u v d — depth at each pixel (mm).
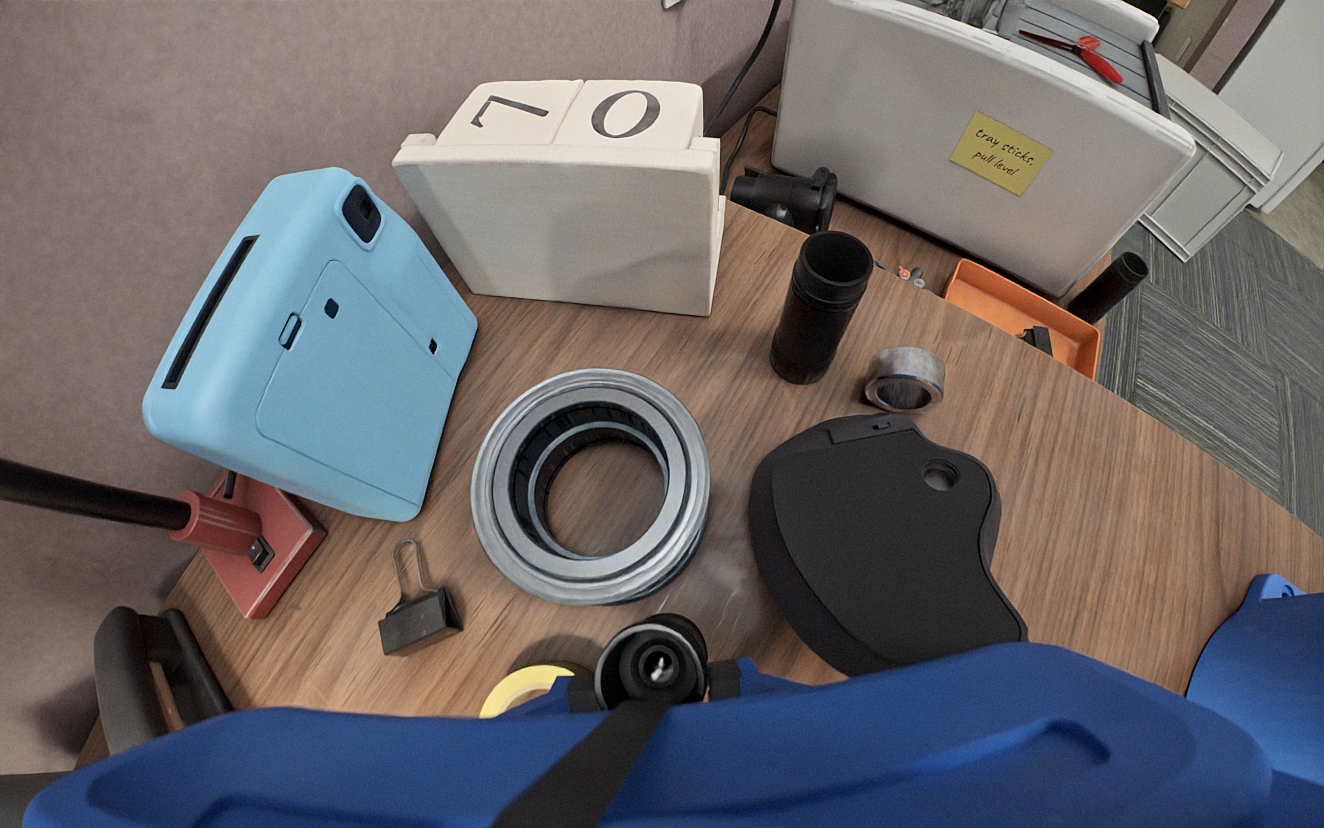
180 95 123
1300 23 804
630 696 136
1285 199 1492
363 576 198
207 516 162
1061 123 280
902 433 185
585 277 241
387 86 201
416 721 82
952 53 290
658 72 385
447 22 208
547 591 152
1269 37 924
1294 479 896
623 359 248
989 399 233
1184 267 1243
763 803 58
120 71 98
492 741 77
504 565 155
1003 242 388
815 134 416
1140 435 221
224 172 155
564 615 192
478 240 224
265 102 155
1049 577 191
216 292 118
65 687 139
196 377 103
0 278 86
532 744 76
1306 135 1037
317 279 138
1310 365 1064
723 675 126
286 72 156
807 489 175
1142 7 406
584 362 248
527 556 157
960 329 253
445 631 177
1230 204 1021
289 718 76
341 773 60
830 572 149
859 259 182
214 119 140
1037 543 199
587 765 54
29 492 86
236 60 135
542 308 265
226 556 186
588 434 205
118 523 162
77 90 87
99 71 91
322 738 71
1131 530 198
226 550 176
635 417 187
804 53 356
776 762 67
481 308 266
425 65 212
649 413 180
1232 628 163
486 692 177
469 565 201
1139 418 226
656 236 206
